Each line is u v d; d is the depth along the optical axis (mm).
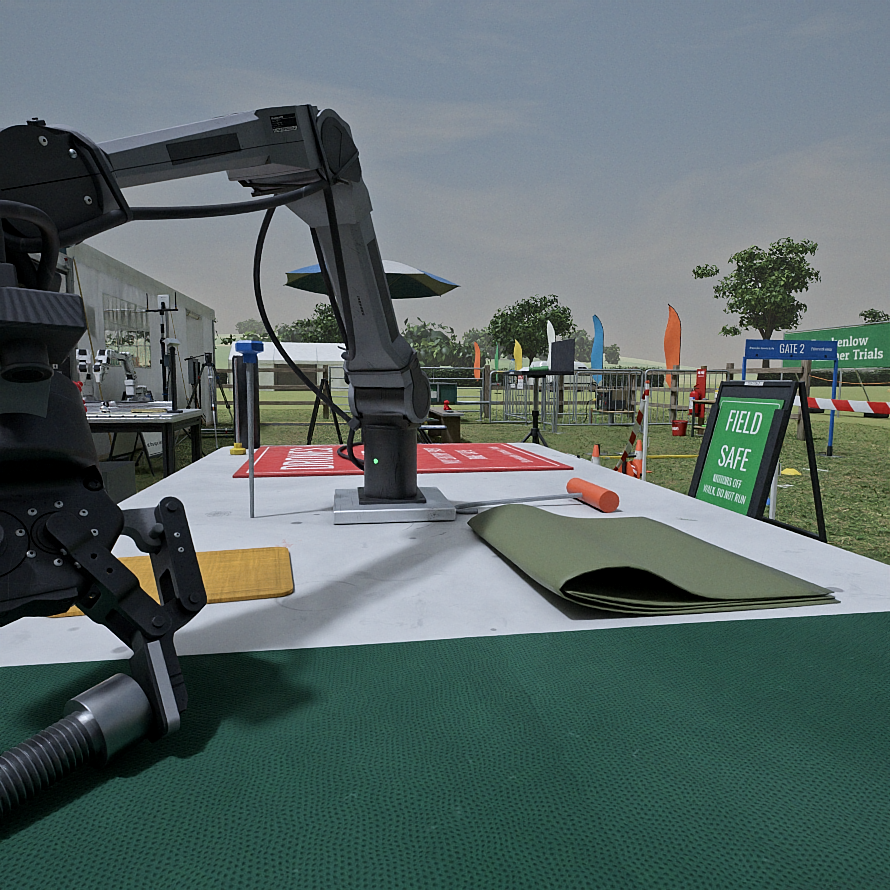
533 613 410
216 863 196
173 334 8927
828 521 3875
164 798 226
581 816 218
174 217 348
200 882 188
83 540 256
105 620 268
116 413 2803
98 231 306
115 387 6686
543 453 1305
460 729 272
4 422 243
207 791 230
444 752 255
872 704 294
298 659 339
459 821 215
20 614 246
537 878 190
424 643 360
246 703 292
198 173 397
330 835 208
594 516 703
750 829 211
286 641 364
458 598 437
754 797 228
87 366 2866
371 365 671
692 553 532
